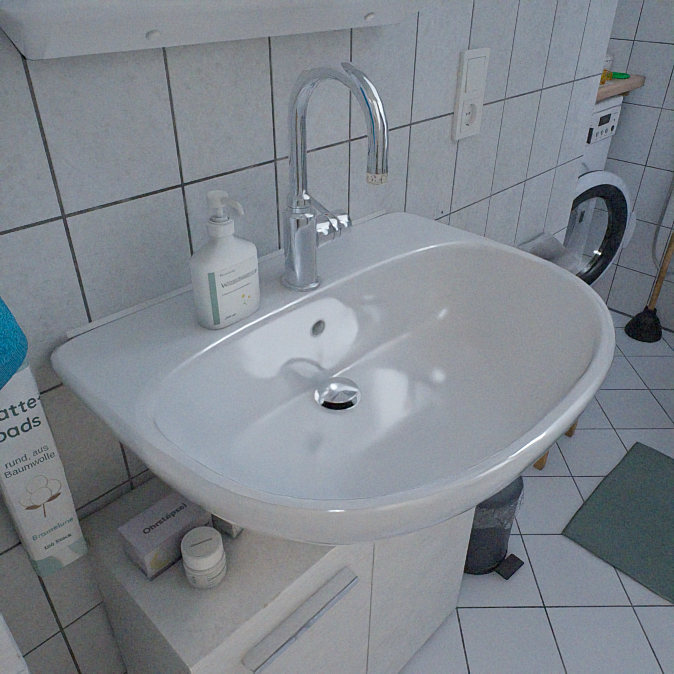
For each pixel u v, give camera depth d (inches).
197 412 28.01
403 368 36.76
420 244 37.47
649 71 82.40
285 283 32.38
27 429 25.74
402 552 39.12
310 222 30.35
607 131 82.32
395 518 20.02
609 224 84.06
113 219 27.71
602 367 26.43
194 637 27.29
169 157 28.53
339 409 33.58
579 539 59.81
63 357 26.71
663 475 67.54
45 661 35.29
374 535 20.83
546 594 55.15
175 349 27.33
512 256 36.73
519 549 59.31
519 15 44.93
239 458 29.49
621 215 82.38
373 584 37.66
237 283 28.31
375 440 31.36
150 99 26.77
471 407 33.18
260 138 31.96
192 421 27.72
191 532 29.44
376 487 28.11
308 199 29.96
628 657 50.26
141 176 27.87
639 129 86.07
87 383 25.13
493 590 55.47
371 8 29.96
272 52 30.44
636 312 96.78
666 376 83.96
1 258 24.77
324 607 31.55
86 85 24.58
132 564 30.51
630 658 50.19
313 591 32.06
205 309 28.09
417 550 40.96
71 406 29.89
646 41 81.31
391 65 37.06
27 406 25.35
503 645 51.05
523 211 58.07
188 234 31.05
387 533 20.89
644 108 84.58
